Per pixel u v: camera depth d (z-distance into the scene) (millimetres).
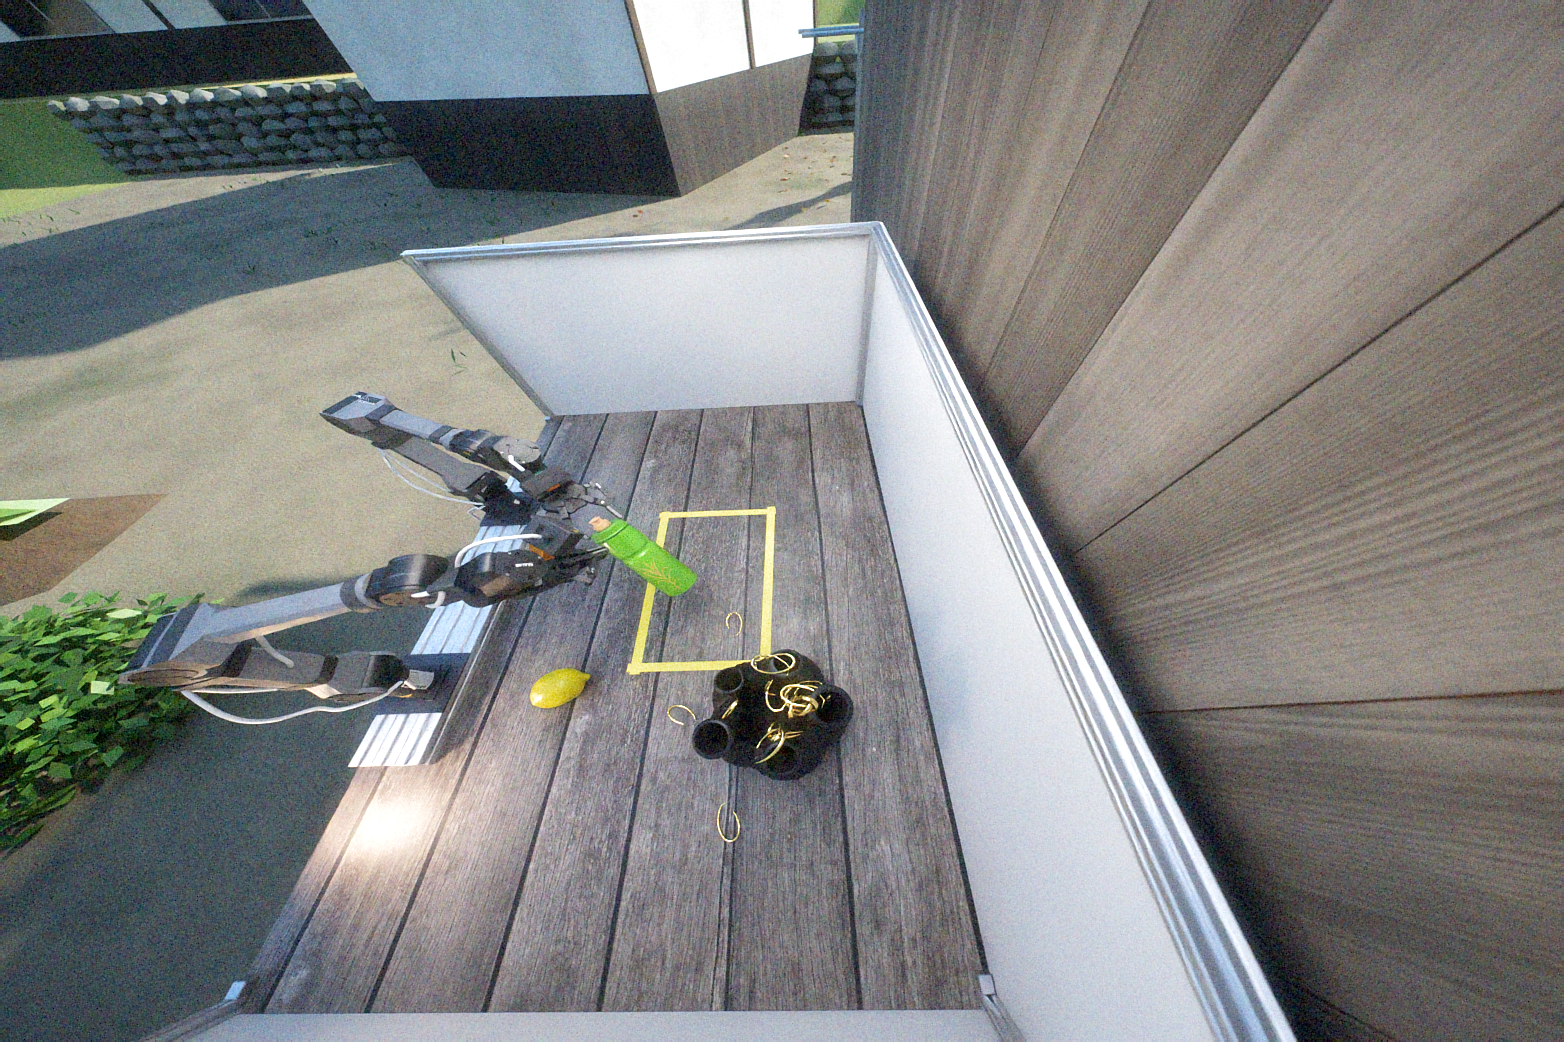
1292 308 245
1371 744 224
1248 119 260
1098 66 378
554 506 785
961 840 663
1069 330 446
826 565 1010
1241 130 265
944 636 671
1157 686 365
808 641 892
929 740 762
